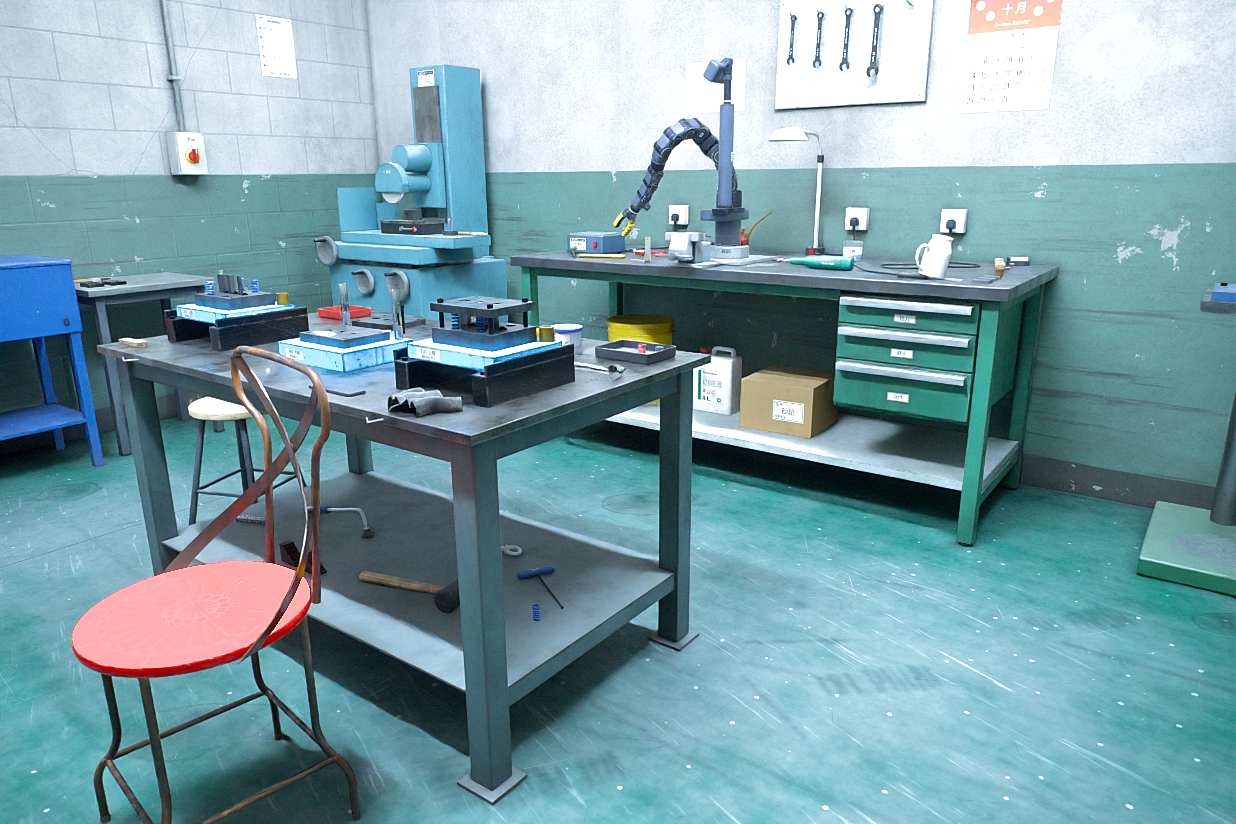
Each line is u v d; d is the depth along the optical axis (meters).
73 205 3.833
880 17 3.216
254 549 2.302
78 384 3.514
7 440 3.768
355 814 1.605
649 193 3.266
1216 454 2.903
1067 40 2.889
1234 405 2.687
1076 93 2.909
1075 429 3.150
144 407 2.262
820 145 3.481
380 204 4.464
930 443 3.168
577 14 4.037
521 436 1.586
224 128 4.330
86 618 1.459
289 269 4.749
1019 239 3.117
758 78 3.574
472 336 1.660
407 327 2.437
